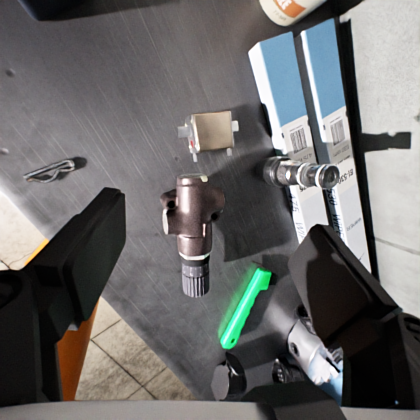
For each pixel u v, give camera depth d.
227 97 0.258
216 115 0.229
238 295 0.347
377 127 0.325
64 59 0.191
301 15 0.244
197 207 0.218
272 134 0.290
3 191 0.196
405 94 0.277
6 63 0.177
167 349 0.316
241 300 0.346
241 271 0.336
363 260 0.428
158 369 1.432
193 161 0.261
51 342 0.050
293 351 0.416
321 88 0.281
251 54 0.250
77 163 0.213
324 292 0.075
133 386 1.384
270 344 0.413
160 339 0.307
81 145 0.211
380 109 0.309
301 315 0.387
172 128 0.242
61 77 0.193
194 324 0.325
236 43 0.247
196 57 0.233
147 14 0.207
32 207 0.208
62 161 0.205
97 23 0.194
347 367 0.064
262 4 0.245
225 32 0.239
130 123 0.224
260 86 0.264
